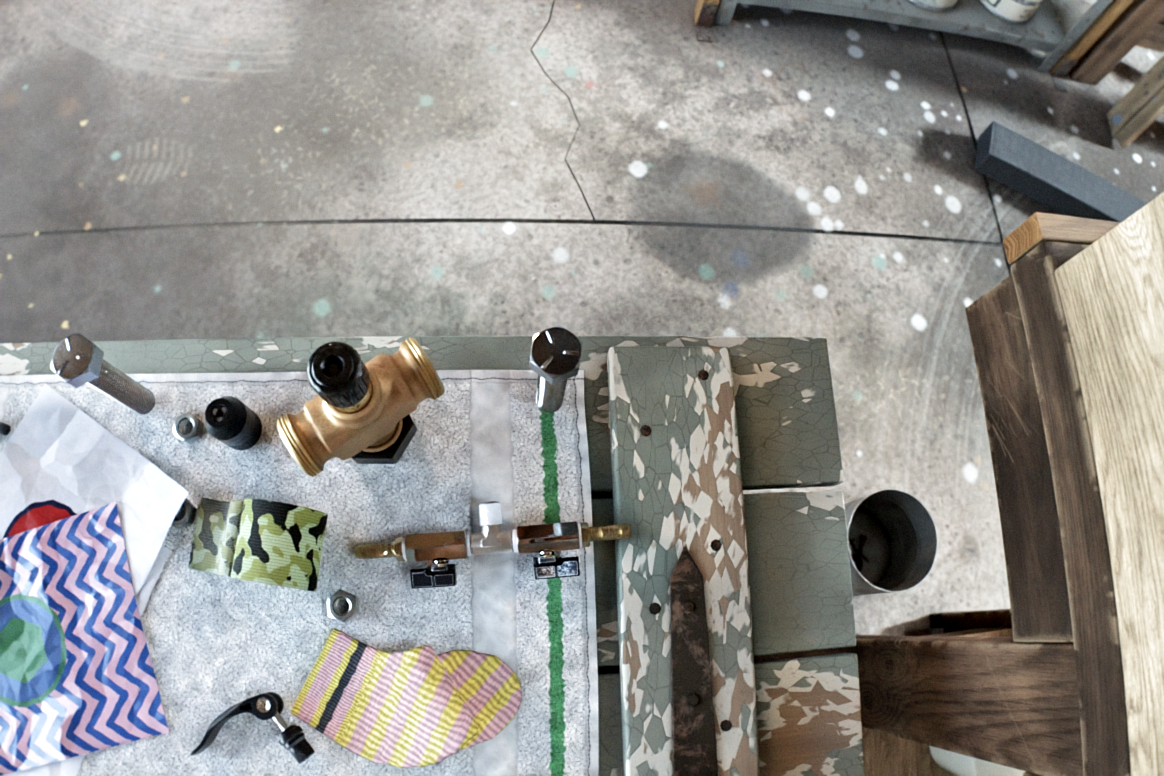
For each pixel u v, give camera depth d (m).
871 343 1.323
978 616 1.035
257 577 0.411
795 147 1.438
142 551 0.454
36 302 1.190
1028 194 1.464
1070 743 0.380
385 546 0.465
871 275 1.366
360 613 0.464
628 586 0.472
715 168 1.401
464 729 0.431
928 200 1.436
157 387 0.492
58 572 0.443
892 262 1.380
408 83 1.397
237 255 1.255
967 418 1.298
